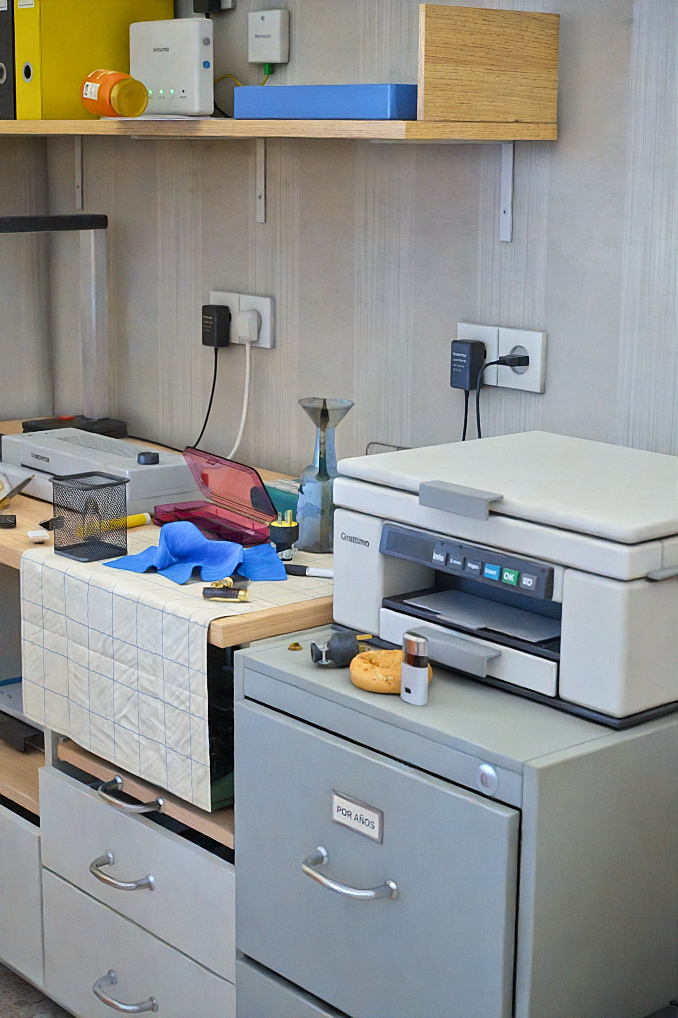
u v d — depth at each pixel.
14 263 3.268
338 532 1.985
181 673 2.026
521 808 1.780
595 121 2.240
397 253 2.563
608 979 1.727
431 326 2.528
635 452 2.038
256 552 2.264
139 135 2.610
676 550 1.704
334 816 1.817
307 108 2.260
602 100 2.227
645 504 1.755
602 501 1.767
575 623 1.720
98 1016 2.344
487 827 1.641
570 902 1.666
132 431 3.172
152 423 3.118
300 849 1.875
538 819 1.613
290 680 1.875
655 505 1.751
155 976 2.215
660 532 1.683
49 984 2.440
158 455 2.499
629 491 1.817
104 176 3.133
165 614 2.038
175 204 2.976
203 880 2.098
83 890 2.341
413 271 2.542
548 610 1.864
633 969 1.752
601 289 2.270
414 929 1.744
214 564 2.213
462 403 2.499
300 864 1.878
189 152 2.926
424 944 1.735
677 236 2.164
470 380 2.422
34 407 3.349
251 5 2.748
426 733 1.715
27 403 3.338
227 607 2.030
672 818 1.750
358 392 2.672
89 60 2.788
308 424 2.776
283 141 2.731
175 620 2.022
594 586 1.694
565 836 1.644
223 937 2.081
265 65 2.715
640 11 2.160
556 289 2.331
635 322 2.234
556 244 2.320
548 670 1.754
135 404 3.152
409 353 2.571
